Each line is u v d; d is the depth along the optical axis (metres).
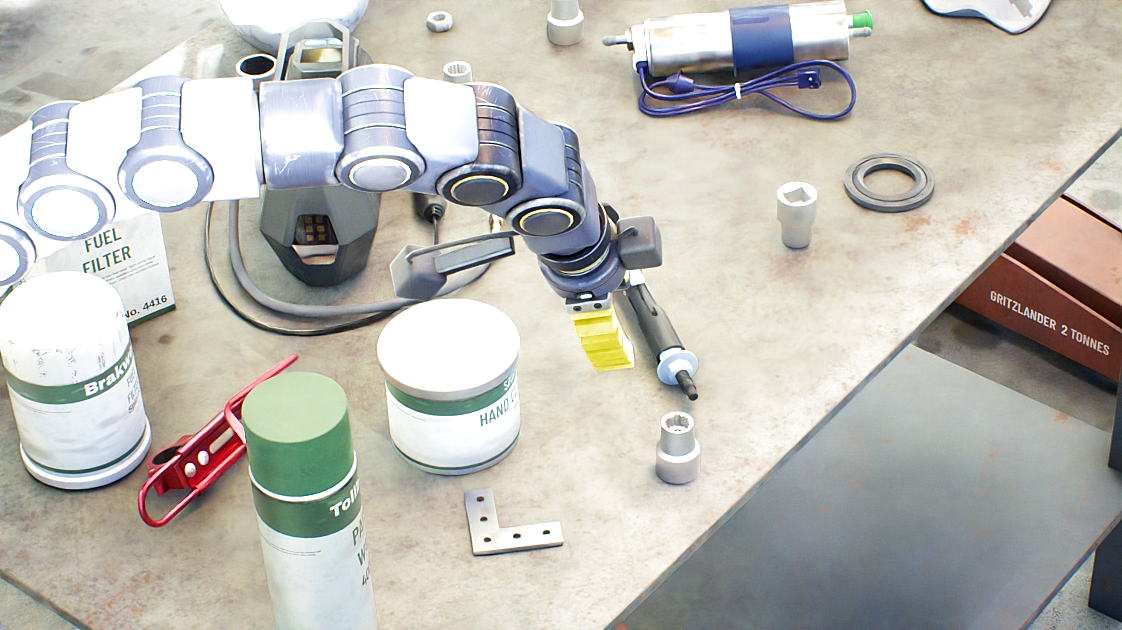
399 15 2.217
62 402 1.706
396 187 1.320
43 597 1.684
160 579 1.691
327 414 1.514
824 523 2.597
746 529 2.595
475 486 1.751
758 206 1.985
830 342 1.856
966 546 2.563
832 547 2.570
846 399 1.814
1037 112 2.070
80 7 3.813
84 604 1.675
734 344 1.858
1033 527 2.580
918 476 2.646
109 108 1.302
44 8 3.815
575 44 2.171
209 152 1.284
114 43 3.731
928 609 2.498
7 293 1.935
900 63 2.132
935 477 2.644
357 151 1.288
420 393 1.711
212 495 1.753
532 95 2.114
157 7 3.803
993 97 2.089
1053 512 2.596
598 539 1.707
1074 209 3.101
